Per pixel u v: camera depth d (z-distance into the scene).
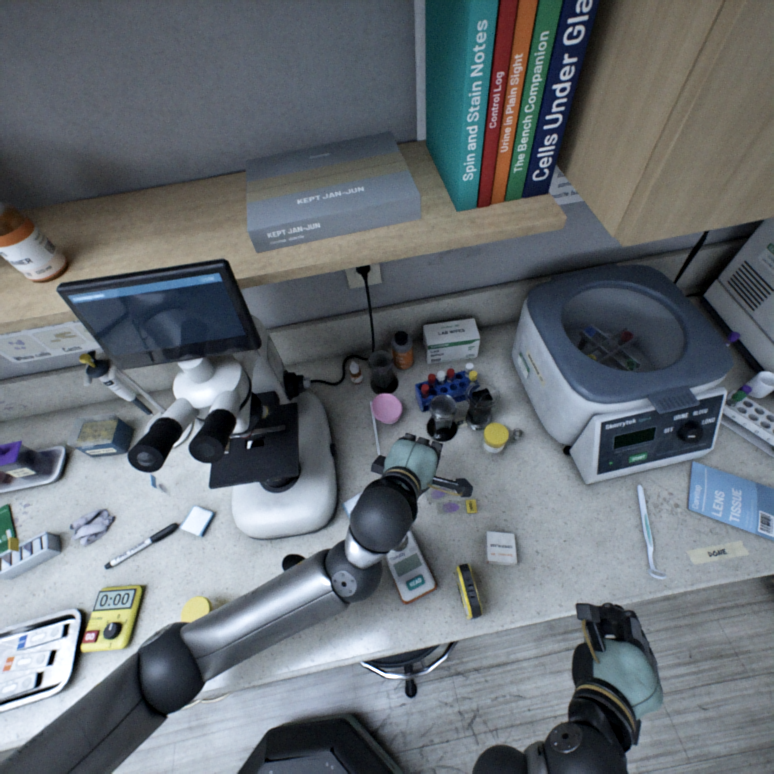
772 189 0.428
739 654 1.375
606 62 0.423
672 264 0.974
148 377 0.963
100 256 0.539
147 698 0.509
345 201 0.506
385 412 0.926
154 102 0.548
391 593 0.730
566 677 1.371
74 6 0.466
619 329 0.754
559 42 0.399
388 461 0.615
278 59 0.534
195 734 1.369
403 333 0.922
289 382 0.802
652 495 0.787
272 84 0.554
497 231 0.508
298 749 1.137
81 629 0.739
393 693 1.383
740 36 0.304
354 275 0.844
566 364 0.724
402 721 1.342
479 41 0.384
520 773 0.407
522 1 0.369
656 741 1.276
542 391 0.820
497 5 0.365
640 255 0.958
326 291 0.874
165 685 0.512
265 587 0.532
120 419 0.913
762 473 0.794
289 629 0.508
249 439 0.694
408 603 0.706
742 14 0.293
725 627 1.415
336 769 1.102
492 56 0.400
